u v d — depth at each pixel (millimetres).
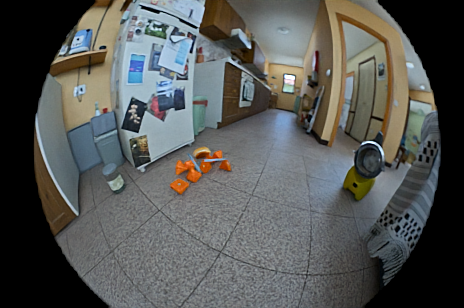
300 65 4442
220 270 214
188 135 891
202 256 251
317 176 681
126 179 477
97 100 413
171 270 176
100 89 404
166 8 243
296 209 447
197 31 555
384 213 148
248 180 634
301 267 202
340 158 968
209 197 498
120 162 572
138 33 233
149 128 552
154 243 243
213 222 382
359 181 414
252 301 115
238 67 1332
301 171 736
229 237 331
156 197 436
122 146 588
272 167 769
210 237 322
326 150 1142
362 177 412
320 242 273
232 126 1661
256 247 297
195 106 1068
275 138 1334
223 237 328
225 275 199
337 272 126
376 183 517
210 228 356
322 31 917
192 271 194
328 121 1185
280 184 612
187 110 806
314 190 557
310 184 608
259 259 254
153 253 207
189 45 567
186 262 218
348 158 982
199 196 496
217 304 102
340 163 864
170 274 162
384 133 730
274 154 951
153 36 321
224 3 787
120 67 286
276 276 190
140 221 299
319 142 1325
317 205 454
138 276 103
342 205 421
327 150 1145
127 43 220
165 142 692
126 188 421
